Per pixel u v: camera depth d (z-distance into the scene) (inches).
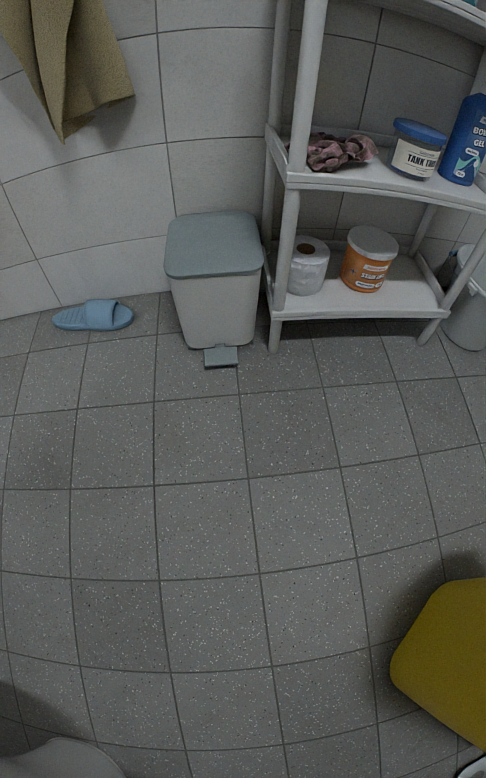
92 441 28.10
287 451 28.68
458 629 15.46
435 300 30.73
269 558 24.58
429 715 17.70
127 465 27.35
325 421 30.11
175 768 15.17
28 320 34.32
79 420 28.93
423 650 17.23
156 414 29.64
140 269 32.89
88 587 22.32
